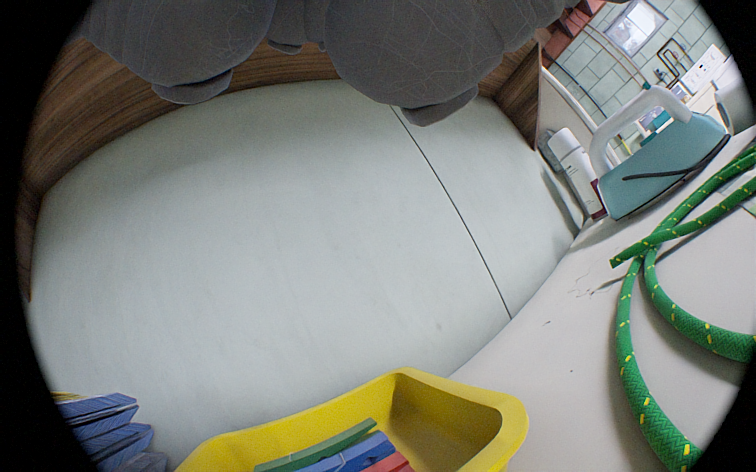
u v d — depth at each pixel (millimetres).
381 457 68
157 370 74
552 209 347
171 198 130
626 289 82
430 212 226
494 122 400
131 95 86
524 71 358
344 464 60
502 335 171
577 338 94
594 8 675
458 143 304
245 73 186
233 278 134
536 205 324
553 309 154
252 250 148
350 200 198
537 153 434
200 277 122
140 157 121
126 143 112
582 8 763
